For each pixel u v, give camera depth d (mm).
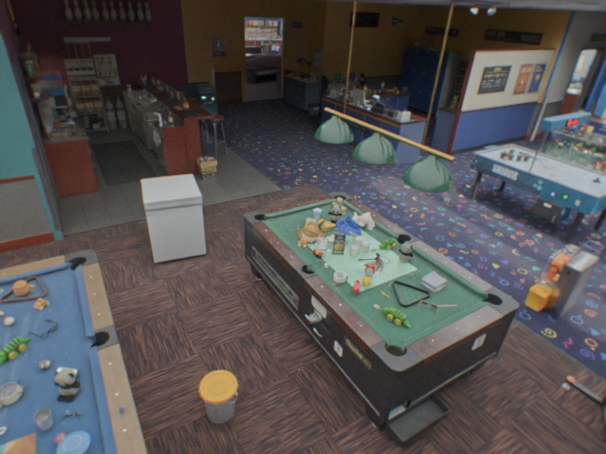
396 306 3010
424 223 5768
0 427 2058
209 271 4552
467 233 5556
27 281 3085
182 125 6775
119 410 2114
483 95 8201
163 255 4564
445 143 8590
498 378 3375
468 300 3104
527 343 3746
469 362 3036
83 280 3078
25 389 2261
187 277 4439
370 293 3135
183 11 9082
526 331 3886
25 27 7771
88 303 2854
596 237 5594
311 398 3135
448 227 5689
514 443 2870
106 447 1946
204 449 2747
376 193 6634
